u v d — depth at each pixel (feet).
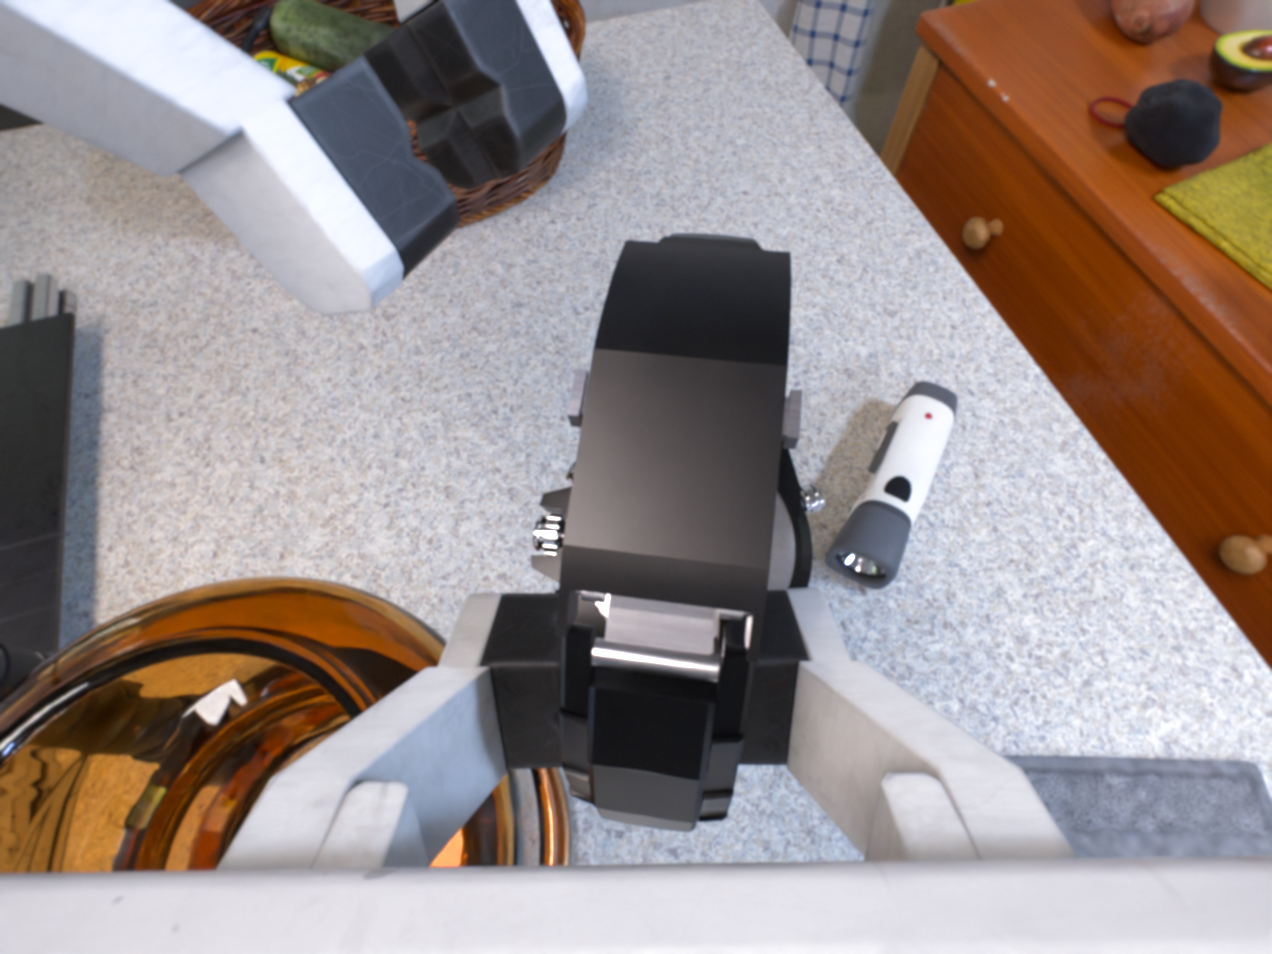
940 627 1.499
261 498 1.630
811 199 2.136
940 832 0.183
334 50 1.853
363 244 0.204
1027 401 1.784
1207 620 1.513
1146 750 1.384
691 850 1.292
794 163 2.215
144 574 1.538
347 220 0.199
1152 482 2.080
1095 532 1.610
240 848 0.183
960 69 2.242
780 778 1.353
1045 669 1.459
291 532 1.589
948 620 1.507
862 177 2.186
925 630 1.496
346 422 1.732
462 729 0.247
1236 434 1.794
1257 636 1.911
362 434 1.716
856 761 0.236
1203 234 1.822
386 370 1.810
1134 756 1.379
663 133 2.279
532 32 0.242
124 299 1.916
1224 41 2.084
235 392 1.772
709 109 2.341
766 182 2.170
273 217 0.204
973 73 2.197
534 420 1.741
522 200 2.103
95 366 1.806
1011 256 2.333
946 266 2.007
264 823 0.190
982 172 2.341
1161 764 1.359
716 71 2.443
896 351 1.857
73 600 1.508
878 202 2.132
